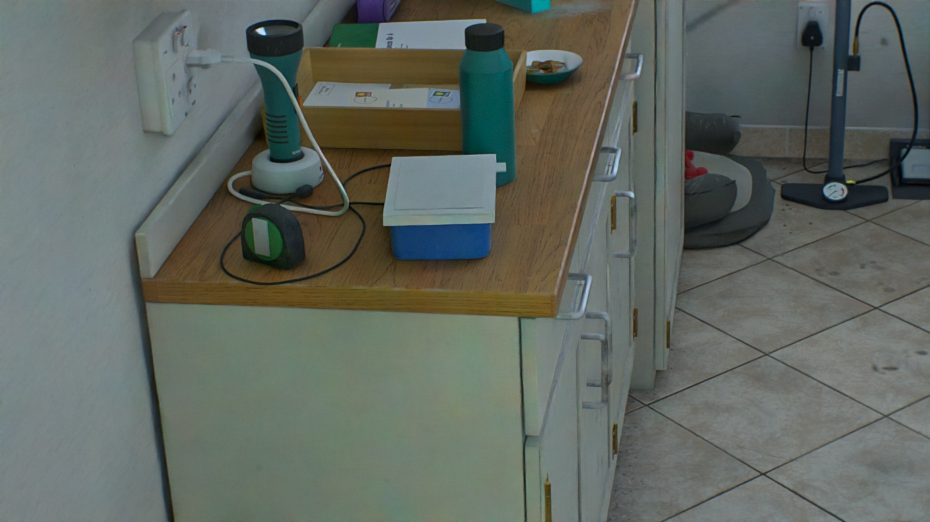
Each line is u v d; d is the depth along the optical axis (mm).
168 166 2182
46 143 1810
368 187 2277
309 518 2171
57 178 1841
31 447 1797
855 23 4445
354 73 2610
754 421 3423
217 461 2158
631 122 3215
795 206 4332
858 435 3359
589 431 2674
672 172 3603
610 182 2830
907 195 4352
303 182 2265
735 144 4463
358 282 2026
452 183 2110
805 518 3115
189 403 2129
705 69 4562
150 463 2152
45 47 1799
